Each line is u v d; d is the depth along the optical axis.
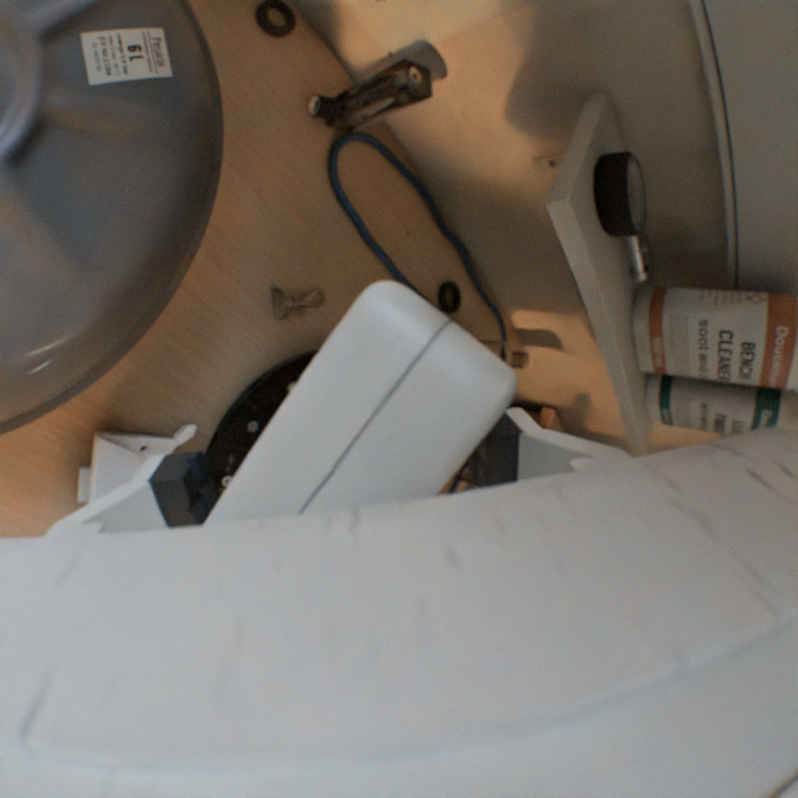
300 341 0.363
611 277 0.292
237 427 0.314
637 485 0.060
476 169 0.404
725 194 0.258
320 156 0.345
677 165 0.291
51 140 0.142
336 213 0.369
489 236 0.487
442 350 0.077
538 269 0.498
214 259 0.295
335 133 0.351
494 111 0.333
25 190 0.137
